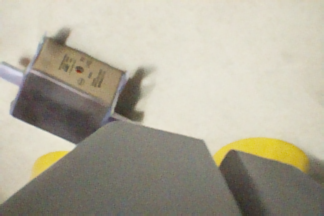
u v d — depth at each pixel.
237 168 0.084
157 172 0.070
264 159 0.088
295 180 0.083
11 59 0.316
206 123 0.325
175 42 0.287
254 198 0.075
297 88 0.294
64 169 0.063
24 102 0.297
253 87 0.299
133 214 0.058
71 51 0.299
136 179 0.066
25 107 0.299
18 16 0.293
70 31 0.294
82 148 0.071
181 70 0.300
